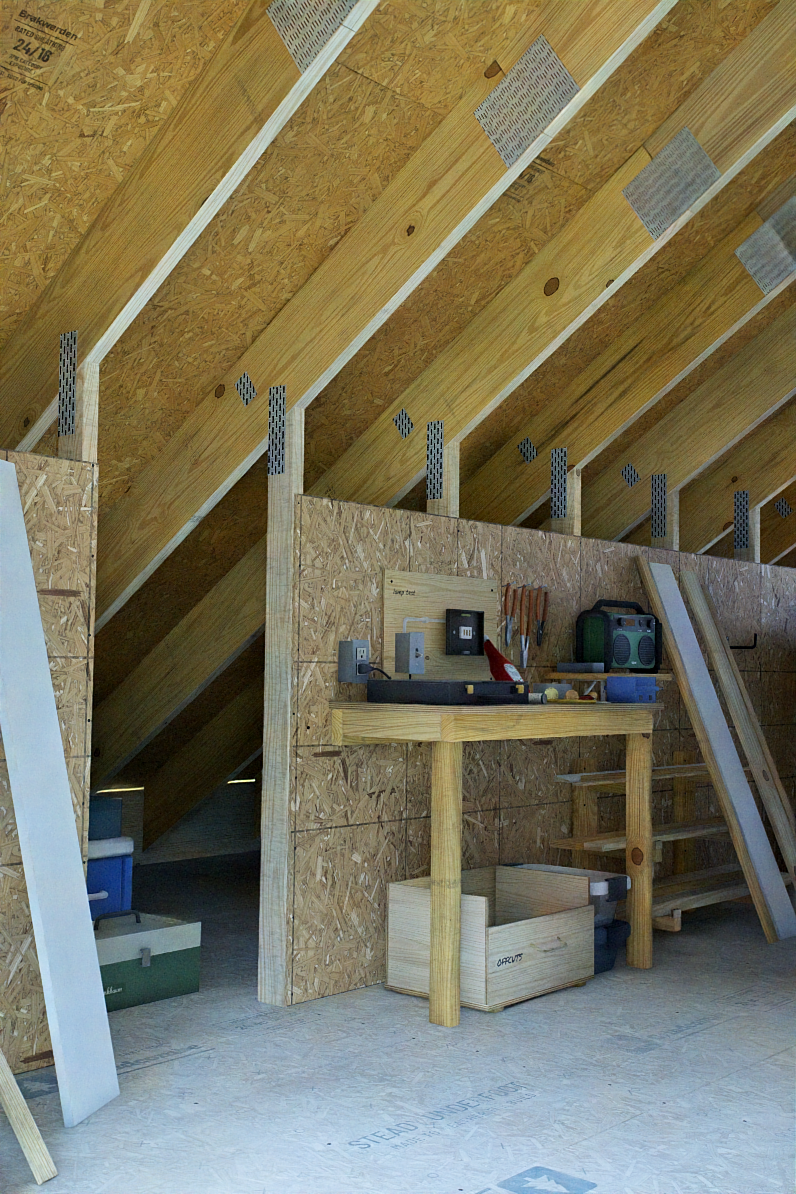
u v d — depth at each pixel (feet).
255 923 13.949
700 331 12.914
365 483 12.956
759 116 10.432
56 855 8.162
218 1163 7.205
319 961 10.758
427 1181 6.988
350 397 12.420
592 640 13.367
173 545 11.785
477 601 12.375
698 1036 9.856
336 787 10.962
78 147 8.734
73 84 8.319
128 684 15.196
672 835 13.659
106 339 9.191
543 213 11.332
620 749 14.205
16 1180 6.955
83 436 9.251
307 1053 9.263
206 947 12.726
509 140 9.478
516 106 9.454
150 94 8.621
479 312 12.146
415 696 10.404
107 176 9.033
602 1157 7.373
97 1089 8.049
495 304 12.028
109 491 12.074
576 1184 6.976
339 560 11.067
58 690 8.994
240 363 11.229
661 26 10.060
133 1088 8.463
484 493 14.530
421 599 11.776
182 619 14.641
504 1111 8.107
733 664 15.229
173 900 15.276
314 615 10.829
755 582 16.638
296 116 9.285
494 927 10.415
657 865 14.692
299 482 10.797
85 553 9.188
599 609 13.269
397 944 10.933
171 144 8.771
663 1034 9.891
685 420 15.230
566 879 11.654
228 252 10.127
